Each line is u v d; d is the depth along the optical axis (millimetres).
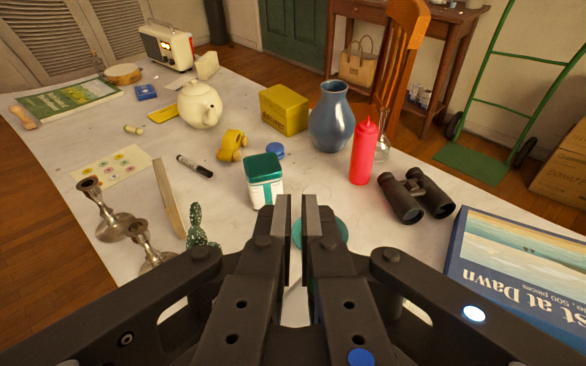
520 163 1877
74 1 2728
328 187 797
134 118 1066
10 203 1814
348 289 73
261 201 715
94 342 65
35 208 1780
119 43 3089
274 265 88
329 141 840
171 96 1178
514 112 1792
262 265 88
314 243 99
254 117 1057
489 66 1948
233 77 1291
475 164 1978
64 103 1121
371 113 1604
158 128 1016
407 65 1116
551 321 495
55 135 998
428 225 701
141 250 666
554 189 1716
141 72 1347
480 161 1998
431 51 2157
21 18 2604
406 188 742
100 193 633
